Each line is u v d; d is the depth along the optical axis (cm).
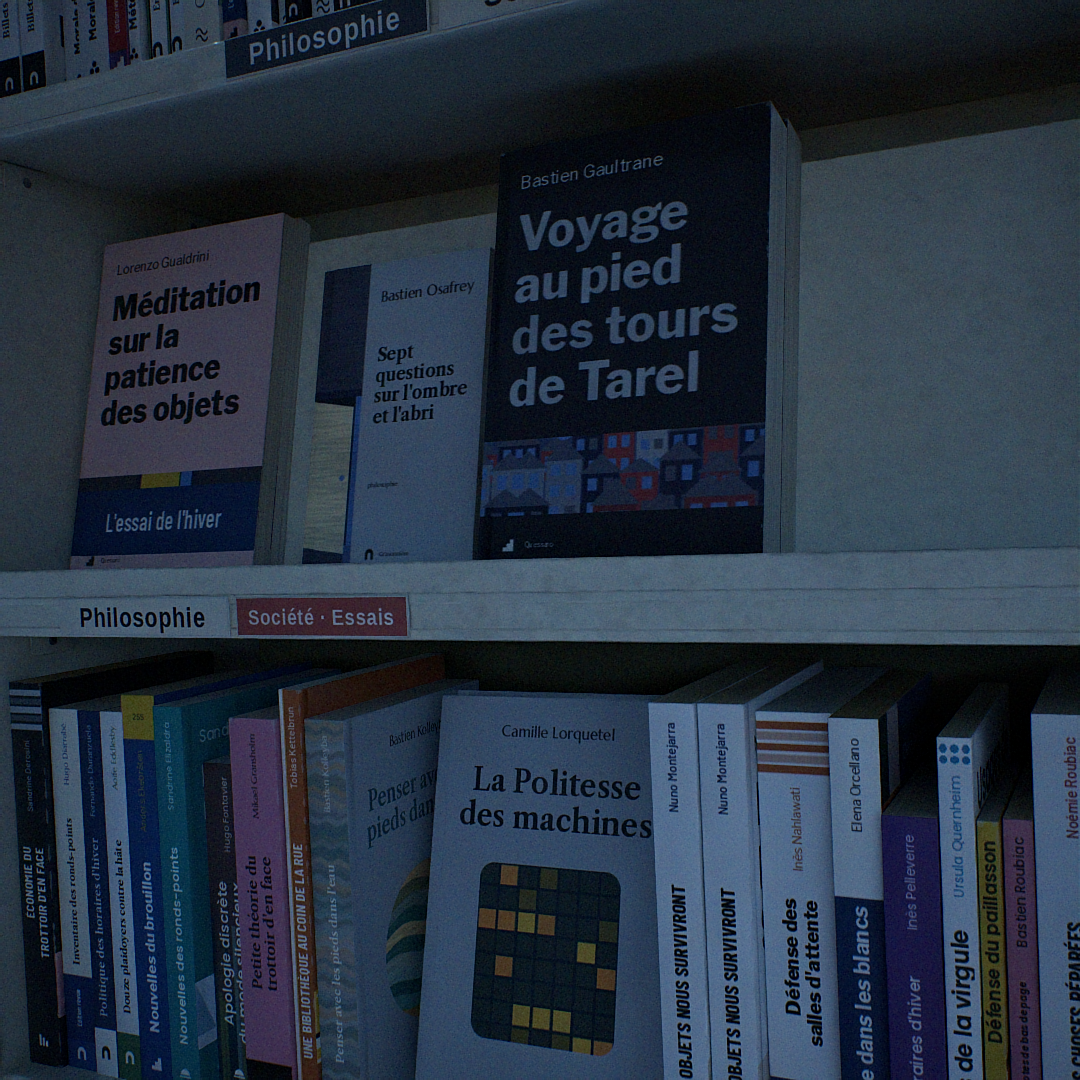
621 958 60.8
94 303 77.9
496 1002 63.1
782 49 59.5
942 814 48.6
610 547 56.4
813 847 52.5
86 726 68.8
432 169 77.8
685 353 56.3
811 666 62.9
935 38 59.0
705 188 57.2
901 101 68.3
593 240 59.4
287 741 63.0
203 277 73.9
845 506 57.4
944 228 57.5
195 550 70.6
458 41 56.1
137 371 75.0
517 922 63.5
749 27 56.5
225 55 60.1
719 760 52.7
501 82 62.4
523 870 63.9
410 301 68.3
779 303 56.7
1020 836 47.9
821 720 52.1
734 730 52.3
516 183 61.9
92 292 77.8
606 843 62.3
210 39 62.8
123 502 73.7
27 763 70.6
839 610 48.7
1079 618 44.9
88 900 69.4
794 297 59.2
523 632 54.7
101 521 74.3
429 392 66.8
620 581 52.6
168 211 84.1
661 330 57.0
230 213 86.7
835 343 58.9
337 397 69.5
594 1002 61.0
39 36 67.7
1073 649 67.3
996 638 46.1
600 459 57.3
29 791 70.6
